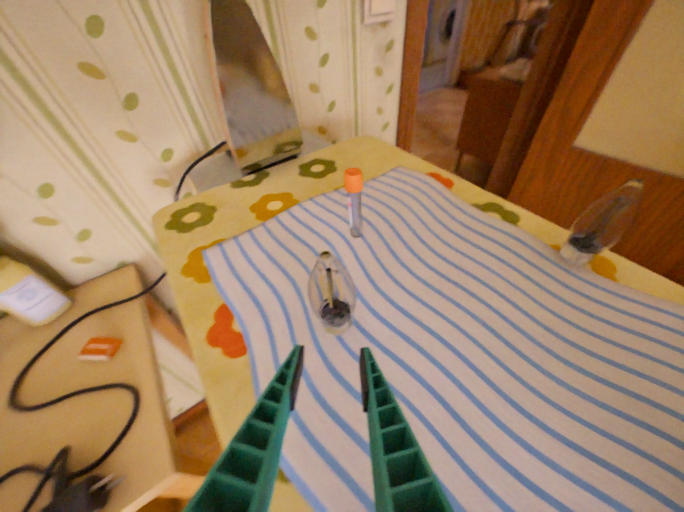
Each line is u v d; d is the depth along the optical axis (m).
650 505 0.145
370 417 0.111
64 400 0.370
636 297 0.232
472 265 0.266
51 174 0.410
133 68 0.397
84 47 0.359
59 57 0.352
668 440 0.164
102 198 0.464
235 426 0.181
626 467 0.156
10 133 0.364
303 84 0.550
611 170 1.107
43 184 0.411
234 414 0.186
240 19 0.299
